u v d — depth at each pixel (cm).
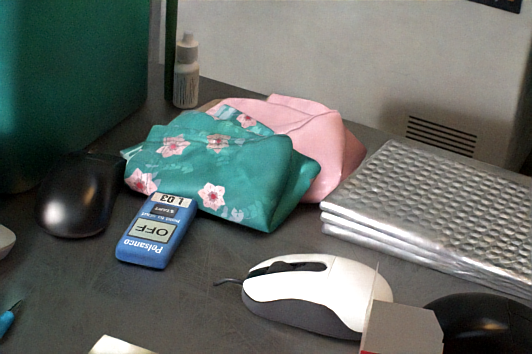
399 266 74.7
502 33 212.6
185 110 94.5
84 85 82.6
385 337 60.1
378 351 60.7
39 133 78.0
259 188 77.3
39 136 78.1
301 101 90.2
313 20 234.3
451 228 75.1
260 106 89.3
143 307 67.7
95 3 80.3
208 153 81.3
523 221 76.8
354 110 240.3
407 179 81.1
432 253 73.6
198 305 68.5
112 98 87.9
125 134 89.3
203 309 68.1
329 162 81.3
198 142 82.2
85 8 79.0
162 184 78.9
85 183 74.7
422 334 59.3
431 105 229.4
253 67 248.9
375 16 225.9
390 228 74.6
